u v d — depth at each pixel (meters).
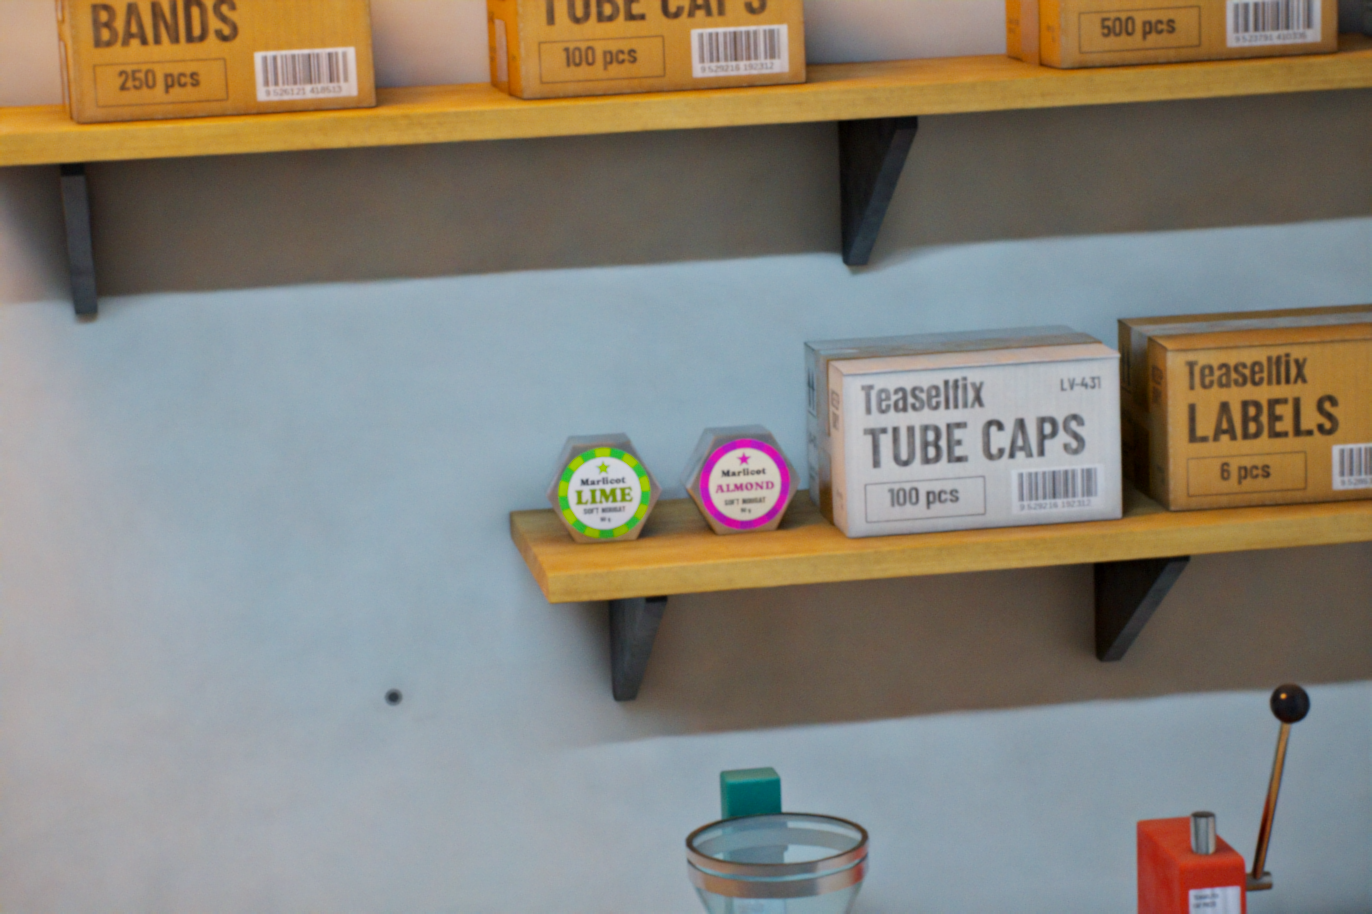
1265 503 2.495
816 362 2.512
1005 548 2.425
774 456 2.473
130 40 2.297
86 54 2.293
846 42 2.583
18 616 2.556
